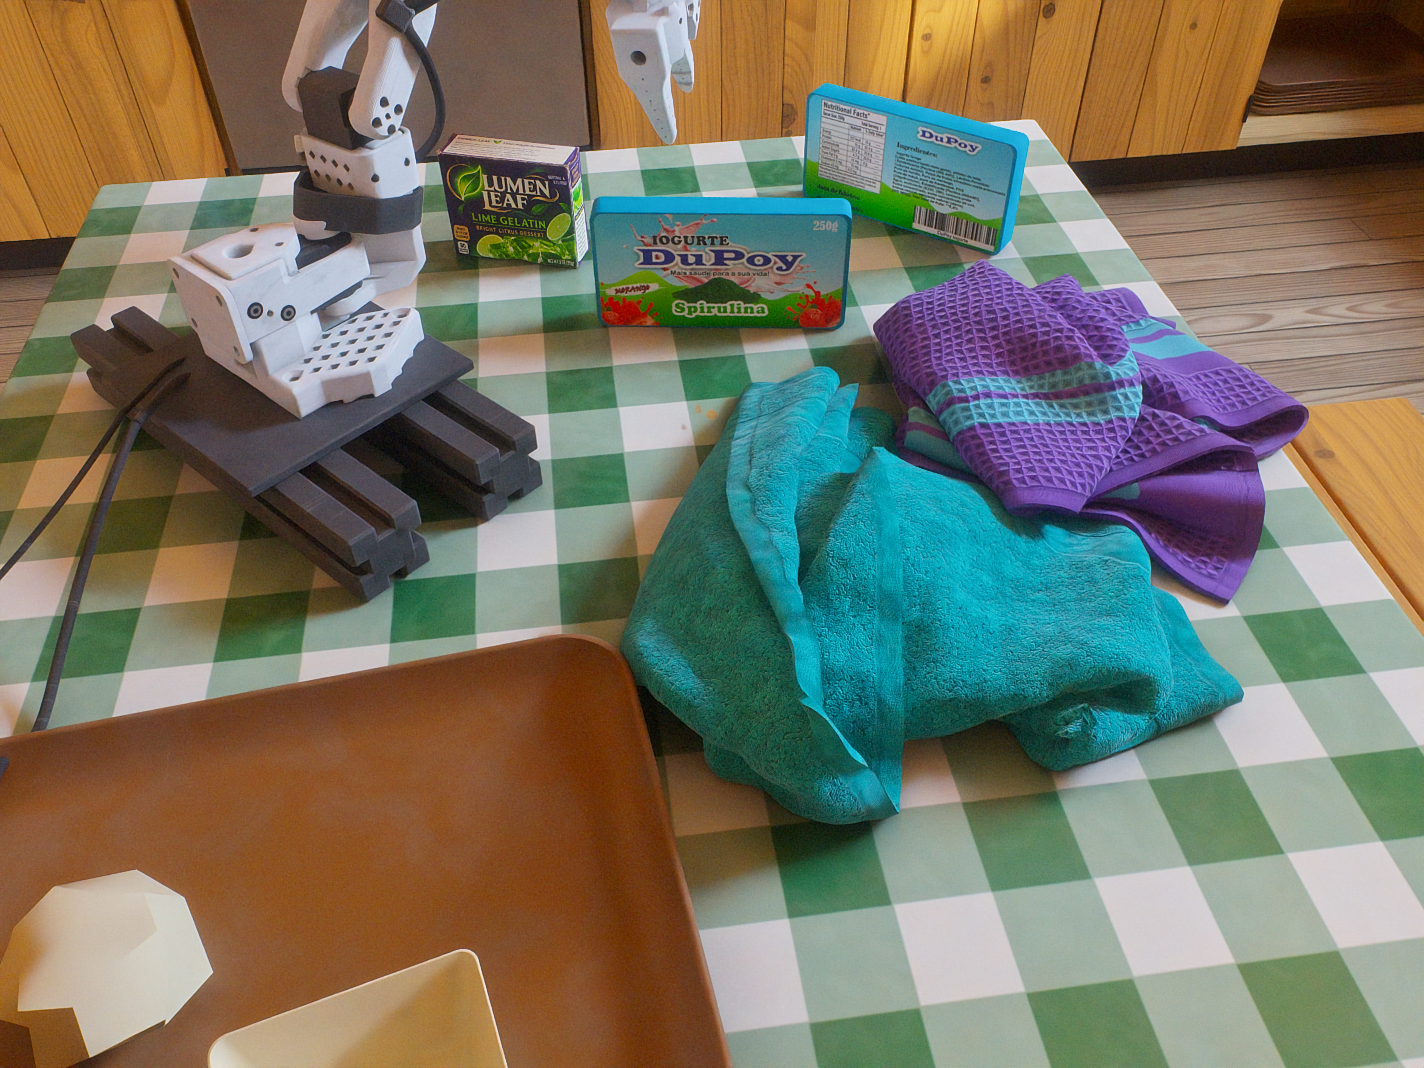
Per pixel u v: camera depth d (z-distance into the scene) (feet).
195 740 1.637
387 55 1.823
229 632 1.821
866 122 2.561
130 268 2.578
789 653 1.555
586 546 1.948
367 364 1.960
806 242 2.256
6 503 2.037
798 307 2.356
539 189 2.442
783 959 1.434
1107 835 1.552
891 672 1.611
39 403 2.237
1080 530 1.920
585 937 1.443
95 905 1.315
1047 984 1.409
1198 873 1.512
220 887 1.497
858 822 1.570
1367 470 3.516
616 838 1.539
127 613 1.851
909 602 1.666
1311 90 7.538
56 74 6.179
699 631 1.663
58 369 2.315
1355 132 7.531
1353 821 1.564
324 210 1.922
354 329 2.033
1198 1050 1.353
